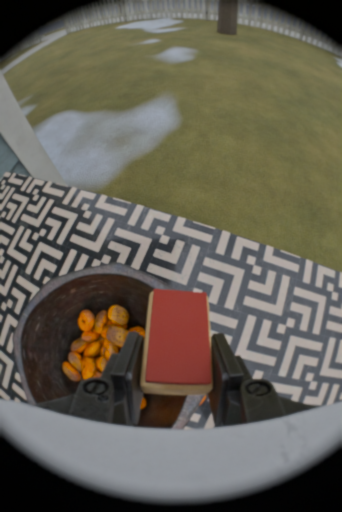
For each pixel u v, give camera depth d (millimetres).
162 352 87
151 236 383
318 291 331
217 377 78
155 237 382
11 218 419
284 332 311
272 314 323
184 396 200
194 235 381
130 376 70
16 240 395
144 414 231
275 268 352
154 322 97
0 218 422
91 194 426
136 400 76
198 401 190
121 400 63
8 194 449
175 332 94
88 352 257
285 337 307
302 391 268
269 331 313
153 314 100
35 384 207
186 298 108
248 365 296
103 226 396
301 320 315
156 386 79
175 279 353
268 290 339
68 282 248
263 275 349
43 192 439
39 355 238
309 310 320
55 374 245
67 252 379
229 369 72
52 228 401
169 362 84
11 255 383
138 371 85
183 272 357
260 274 350
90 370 234
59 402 55
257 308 329
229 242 373
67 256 376
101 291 273
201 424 262
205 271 356
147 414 229
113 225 395
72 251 379
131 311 289
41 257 378
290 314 321
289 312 322
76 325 288
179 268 360
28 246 388
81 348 268
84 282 258
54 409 51
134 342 93
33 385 203
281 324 316
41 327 249
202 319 100
